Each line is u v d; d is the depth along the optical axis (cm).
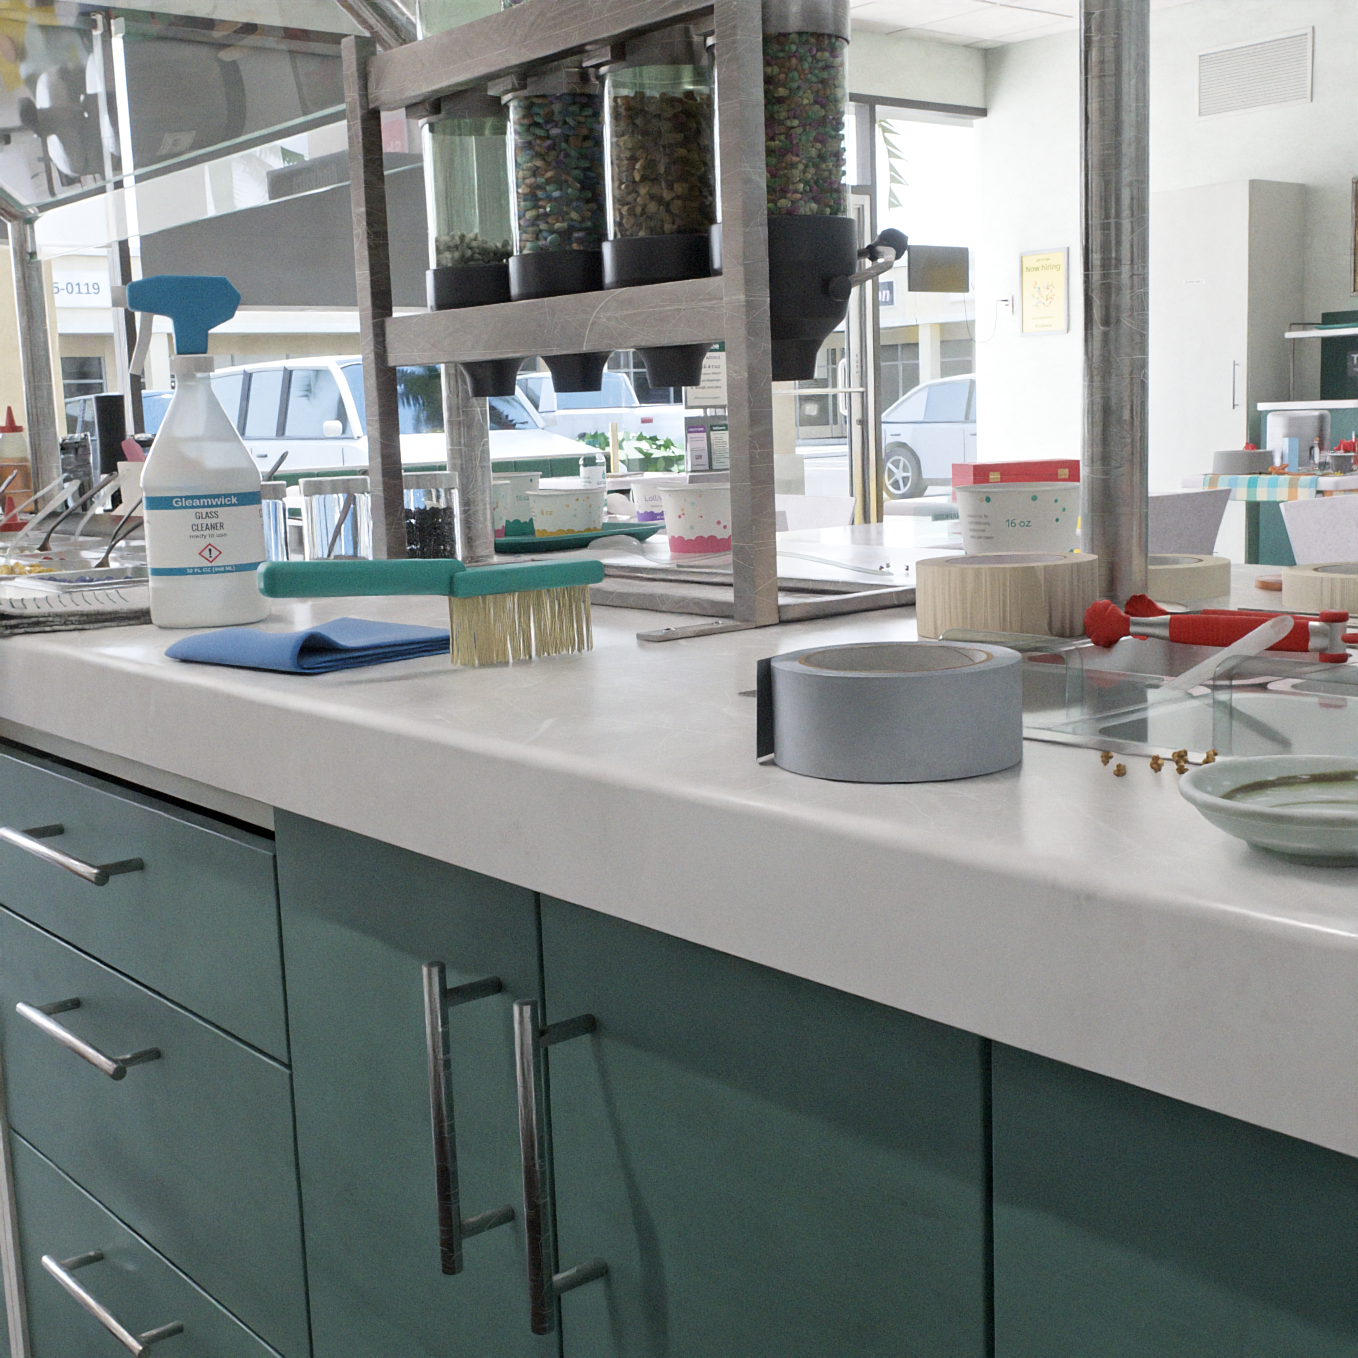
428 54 150.8
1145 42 120.1
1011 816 66.7
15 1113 161.2
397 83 155.1
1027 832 64.1
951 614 114.9
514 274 151.0
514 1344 96.5
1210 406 853.9
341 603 154.1
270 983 115.1
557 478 744.5
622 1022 84.7
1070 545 155.9
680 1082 81.7
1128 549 124.7
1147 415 124.4
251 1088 119.6
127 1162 140.1
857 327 952.8
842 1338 75.1
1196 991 55.7
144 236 693.2
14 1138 162.4
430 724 91.6
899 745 72.8
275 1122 117.2
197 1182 129.2
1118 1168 62.3
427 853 92.2
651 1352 86.3
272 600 159.0
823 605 129.9
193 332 137.8
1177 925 56.0
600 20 132.3
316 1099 111.9
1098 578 125.6
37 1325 164.2
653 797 76.4
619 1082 85.6
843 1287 74.6
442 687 103.9
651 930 82.0
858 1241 73.5
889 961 66.4
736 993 77.7
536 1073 84.2
